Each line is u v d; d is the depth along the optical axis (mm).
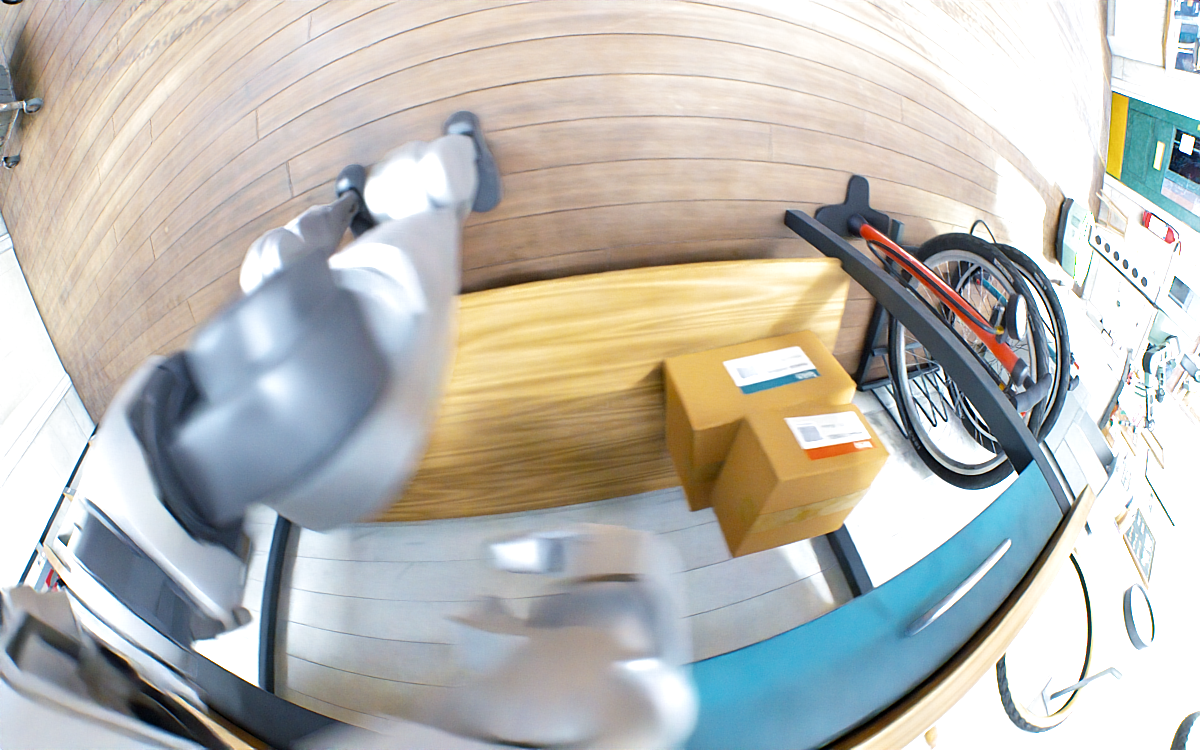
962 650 152
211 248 569
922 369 1261
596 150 703
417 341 201
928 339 478
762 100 664
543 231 787
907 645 174
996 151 695
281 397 106
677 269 643
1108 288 968
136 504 51
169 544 64
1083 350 676
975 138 679
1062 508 184
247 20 238
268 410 102
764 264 658
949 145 711
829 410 627
